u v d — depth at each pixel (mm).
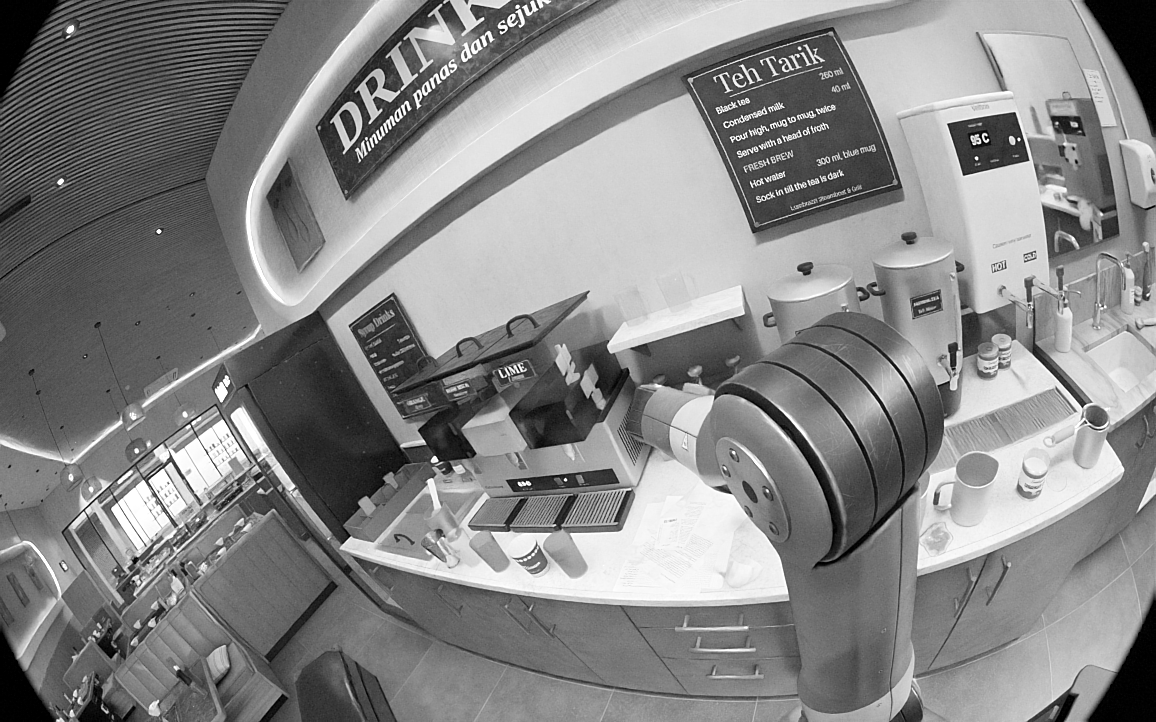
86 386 2311
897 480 113
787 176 826
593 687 1300
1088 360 386
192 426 6519
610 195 1055
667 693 1145
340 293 1700
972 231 512
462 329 1492
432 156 1188
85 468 3515
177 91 951
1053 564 295
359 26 1005
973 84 444
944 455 607
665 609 776
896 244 675
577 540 1032
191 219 2162
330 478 1652
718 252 1015
